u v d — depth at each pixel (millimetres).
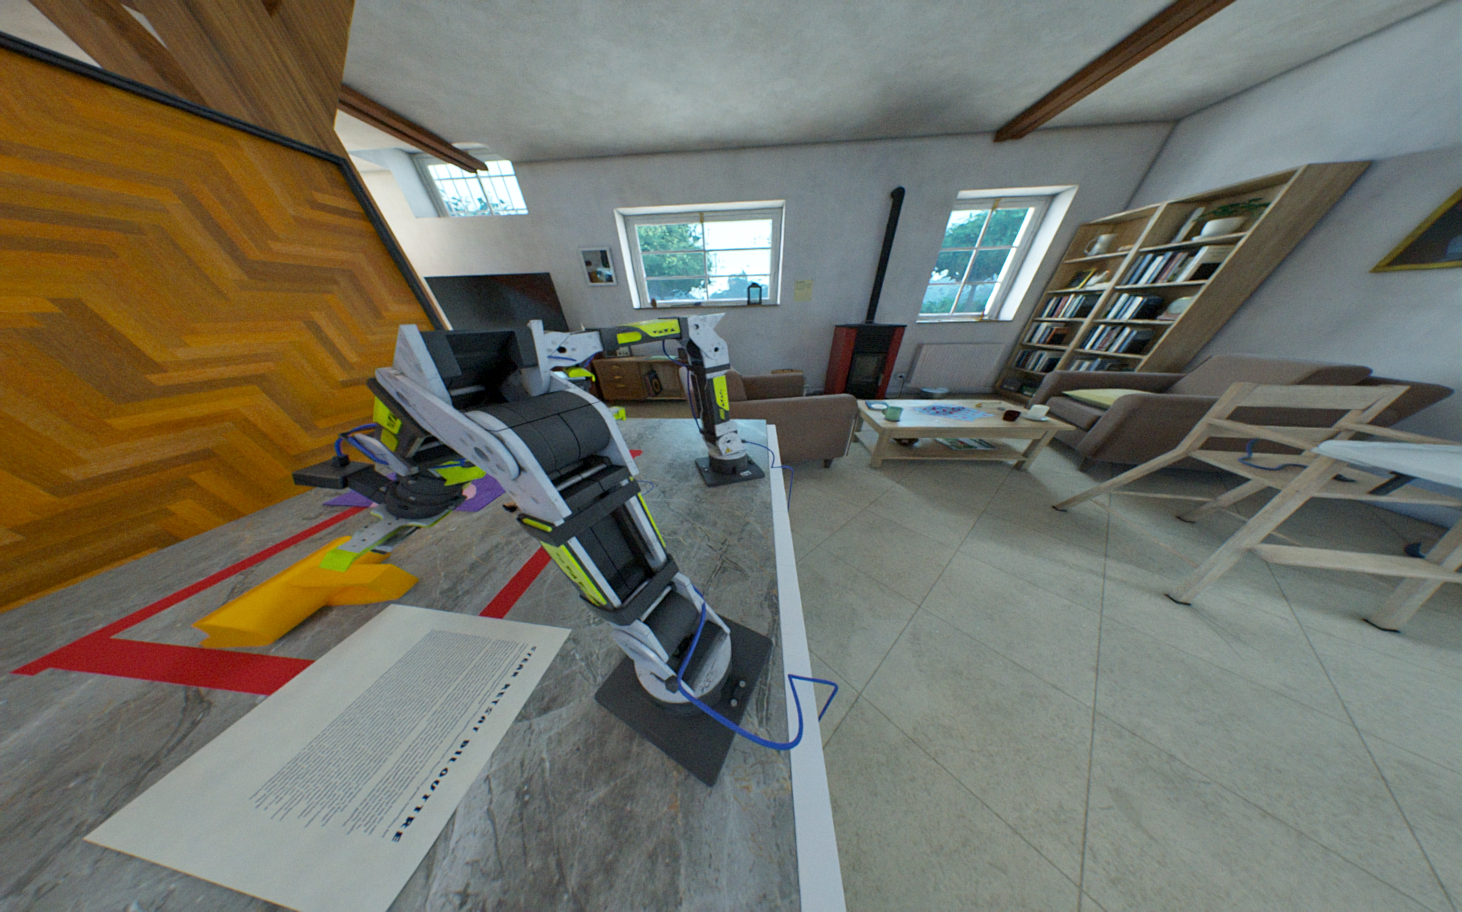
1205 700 759
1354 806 596
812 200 2531
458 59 1494
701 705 231
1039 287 2801
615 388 3129
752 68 1593
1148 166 2287
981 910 502
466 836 232
